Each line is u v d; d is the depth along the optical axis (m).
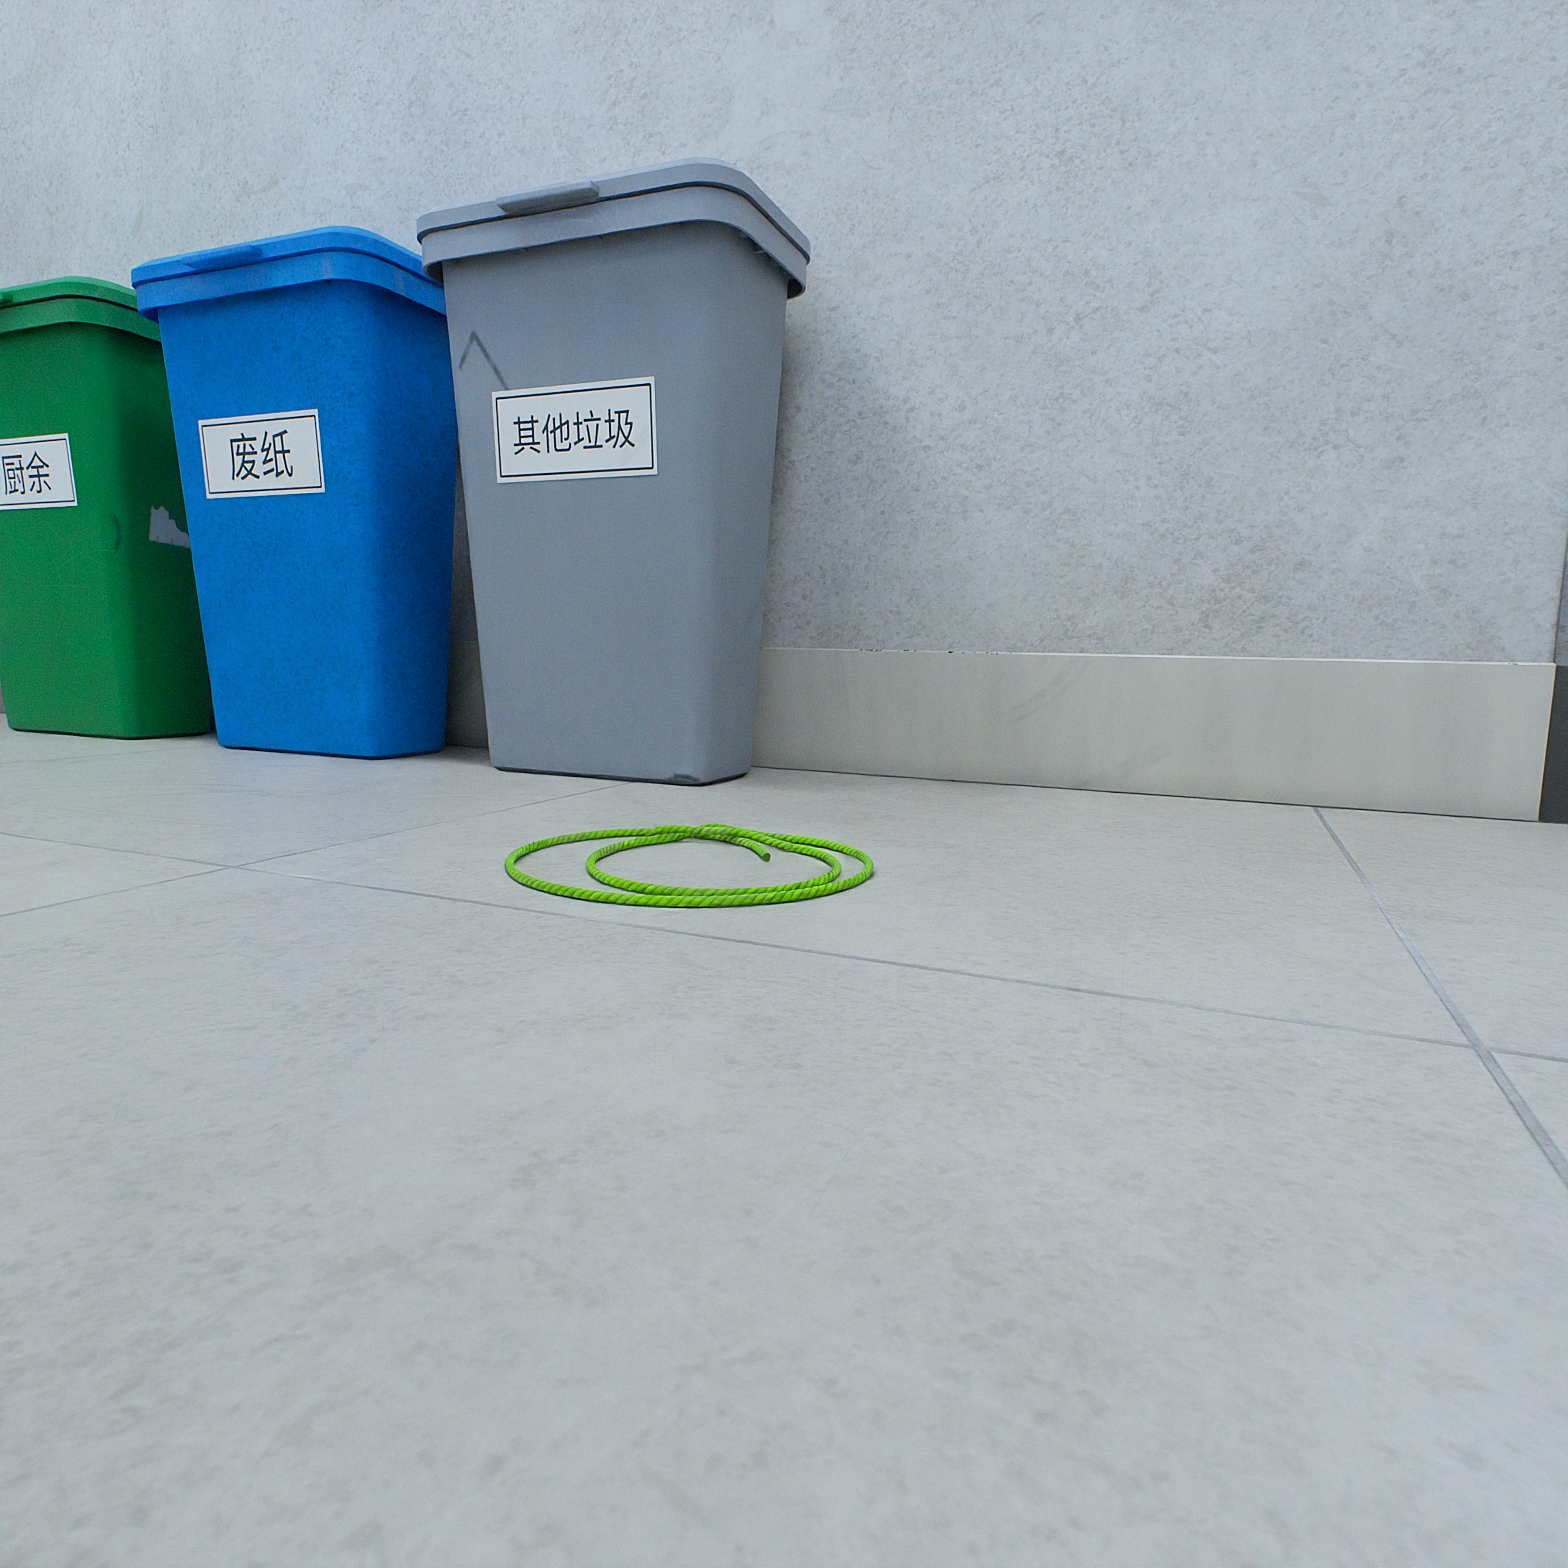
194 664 1.274
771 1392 0.172
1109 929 0.469
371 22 1.169
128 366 1.153
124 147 1.345
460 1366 0.176
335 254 0.950
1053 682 0.950
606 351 0.872
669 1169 0.244
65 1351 0.177
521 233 0.867
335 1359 0.177
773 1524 0.146
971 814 0.796
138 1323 0.185
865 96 0.961
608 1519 0.146
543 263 0.880
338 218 1.221
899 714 1.013
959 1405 0.170
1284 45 0.826
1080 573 0.936
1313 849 0.679
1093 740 0.943
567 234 0.850
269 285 0.983
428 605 1.103
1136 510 0.911
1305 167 0.830
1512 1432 0.166
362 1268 0.203
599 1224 0.220
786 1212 0.227
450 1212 0.224
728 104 1.014
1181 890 0.551
